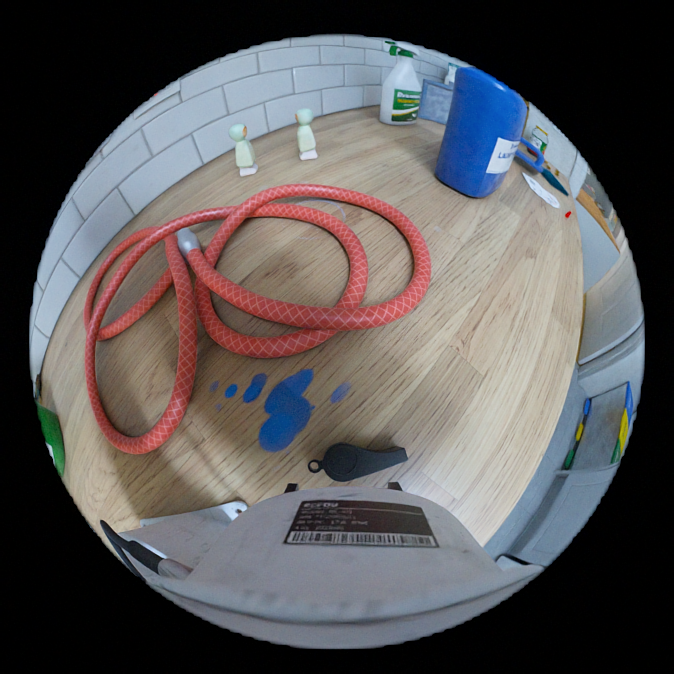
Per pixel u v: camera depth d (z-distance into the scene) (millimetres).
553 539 409
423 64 296
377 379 165
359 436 151
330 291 190
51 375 159
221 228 193
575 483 582
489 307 186
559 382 158
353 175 256
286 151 291
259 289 192
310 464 137
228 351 173
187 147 242
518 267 205
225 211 209
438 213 229
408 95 270
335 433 152
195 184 271
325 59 214
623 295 628
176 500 129
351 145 295
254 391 162
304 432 152
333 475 123
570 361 165
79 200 124
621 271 658
